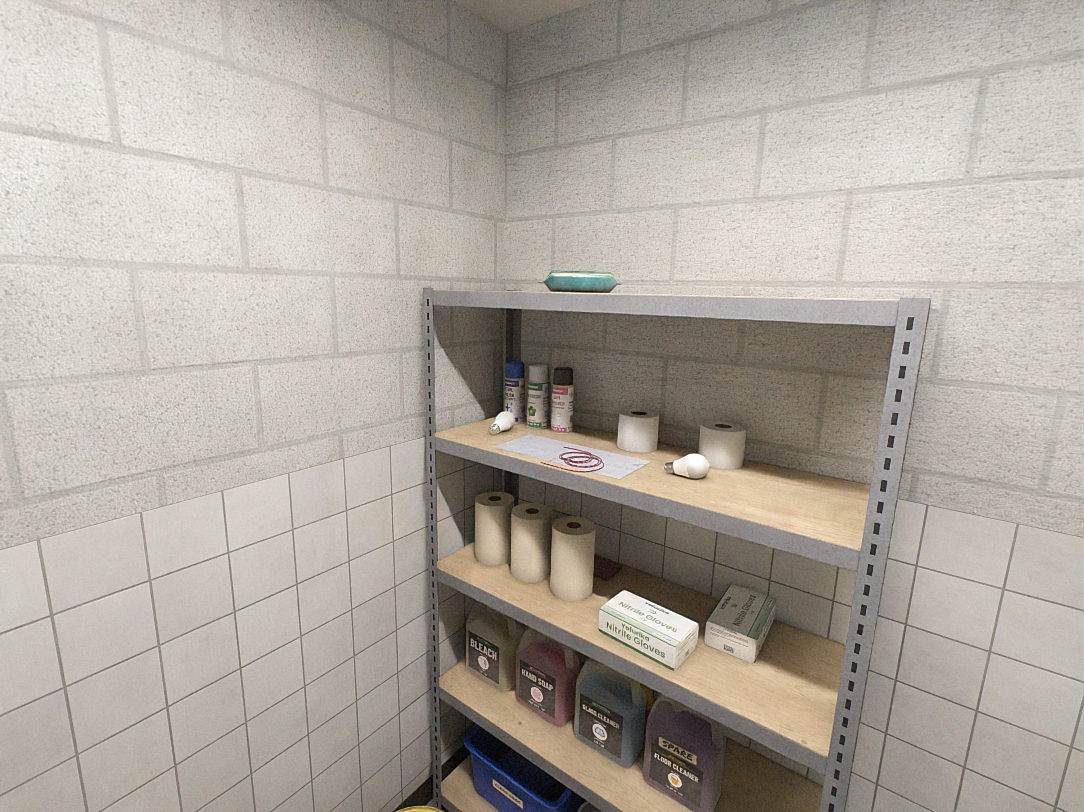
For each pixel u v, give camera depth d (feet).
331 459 4.437
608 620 4.250
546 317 5.608
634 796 4.382
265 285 3.805
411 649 5.510
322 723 4.730
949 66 3.378
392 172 4.532
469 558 5.475
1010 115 3.241
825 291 3.986
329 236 4.149
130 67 3.028
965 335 3.523
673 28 4.384
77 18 2.823
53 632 3.097
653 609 4.298
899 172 3.612
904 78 3.523
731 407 4.547
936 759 3.986
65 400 2.999
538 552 4.995
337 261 4.233
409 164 4.662
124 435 3.246
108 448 3.191
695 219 4.501
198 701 3.825
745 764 4.705
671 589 4.983
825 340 4.034
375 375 4.678
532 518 4.948
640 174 4.742
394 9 4.334
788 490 3.802
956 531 3.707
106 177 3.010
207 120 3.372
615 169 4.882
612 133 4.849
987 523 3.595
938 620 3.849
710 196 4.398
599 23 4.771
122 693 3.428
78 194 2.923
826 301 2.848
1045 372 3.312
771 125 4.046
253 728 4.200
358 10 4.086
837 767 3.162
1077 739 3.472
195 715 3.821
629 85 4.684
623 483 3.868
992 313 3.425
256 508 3.974
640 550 5.313
